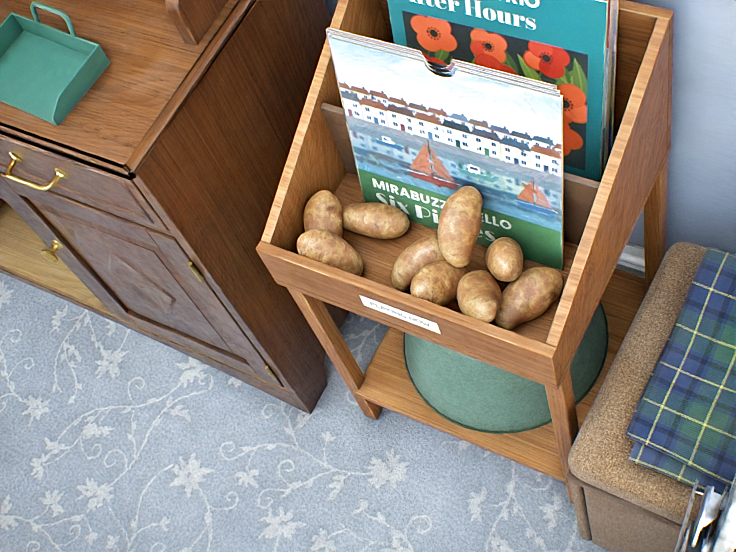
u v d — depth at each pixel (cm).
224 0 142.2
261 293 174.7
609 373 151.4
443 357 169.9
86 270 193.4
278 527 196.6
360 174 152.9
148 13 145.4
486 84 125.8
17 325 233.5
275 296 179.1
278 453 204.0
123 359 222.7
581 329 139.6
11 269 227.3
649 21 130.4
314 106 147.6
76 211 164.1
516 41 138.7
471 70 126.7
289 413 207.6
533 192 136.2
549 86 122.4
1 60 147.3
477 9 138.0
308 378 200.3
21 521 209.5
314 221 151.8
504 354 137.1
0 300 238.1
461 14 140.1
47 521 208.2
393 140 143.0
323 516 195.6
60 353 227.2
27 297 236.7
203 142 147.3
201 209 152.0
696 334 145.0
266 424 207.6
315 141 150.9
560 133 125.6
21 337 231.7
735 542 124.0
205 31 140.7
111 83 140.4
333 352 177.4
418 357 178.5
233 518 199.5
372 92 137.7
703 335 144.6
